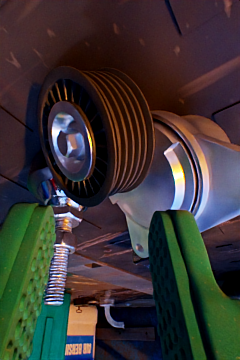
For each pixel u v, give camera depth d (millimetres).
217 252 354
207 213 94
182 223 60
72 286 609
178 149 89
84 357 859
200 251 54
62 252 139
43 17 92
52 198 153
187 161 87
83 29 95
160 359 928
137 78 113
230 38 98
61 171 109
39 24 94
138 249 137
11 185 193
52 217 66
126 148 83
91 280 540
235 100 124
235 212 85
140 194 107
